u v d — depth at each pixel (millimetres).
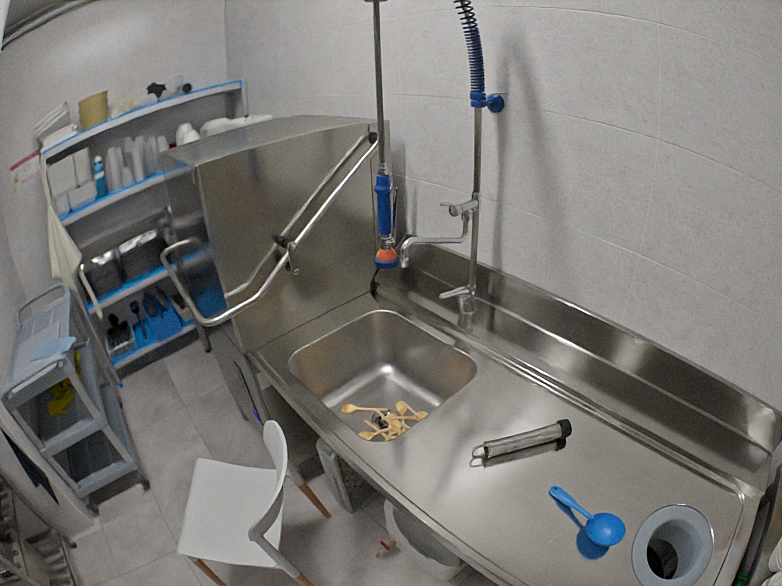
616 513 693
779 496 502
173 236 2128
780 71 348
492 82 1018
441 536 706
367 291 1530
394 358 1513
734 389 739
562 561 621
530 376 1110
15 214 1456
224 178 969
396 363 1511
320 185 1202
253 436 1971
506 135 1073
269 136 1133
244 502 1188
